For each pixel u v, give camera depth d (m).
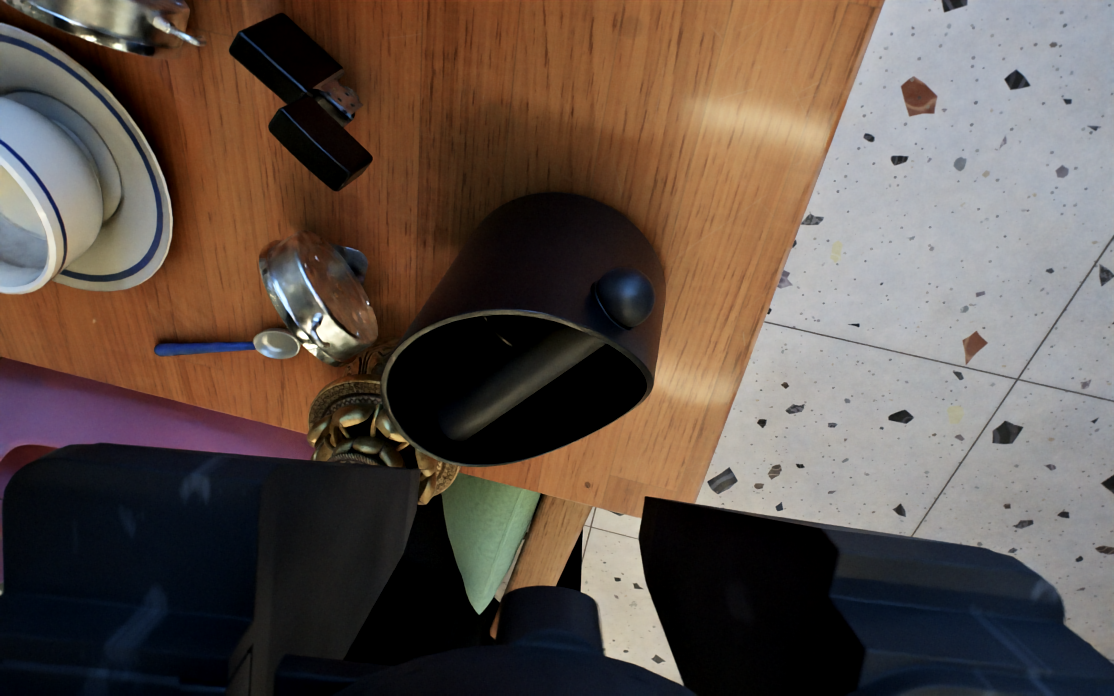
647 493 0.471
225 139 0.384
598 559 1.678
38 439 0.555
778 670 0.100
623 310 0.287
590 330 0.278
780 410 1.332
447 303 0.286
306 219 0.403
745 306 0.378
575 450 0.462
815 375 1.273
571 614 0.067
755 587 0.108
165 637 0.083
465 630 0.835
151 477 0.084
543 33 0.321
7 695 0.081
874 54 0.968
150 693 0.081
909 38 0.949
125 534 0.086
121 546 0.086
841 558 0.087
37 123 0.359
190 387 0.502
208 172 0.398
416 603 0.872
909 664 0.079
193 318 0.464
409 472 0.148
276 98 0.365
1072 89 0.944
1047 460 1.277
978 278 1.114
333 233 0.404
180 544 0.086
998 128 0.988
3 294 0.487
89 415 0.574
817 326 1.217
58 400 0.582
